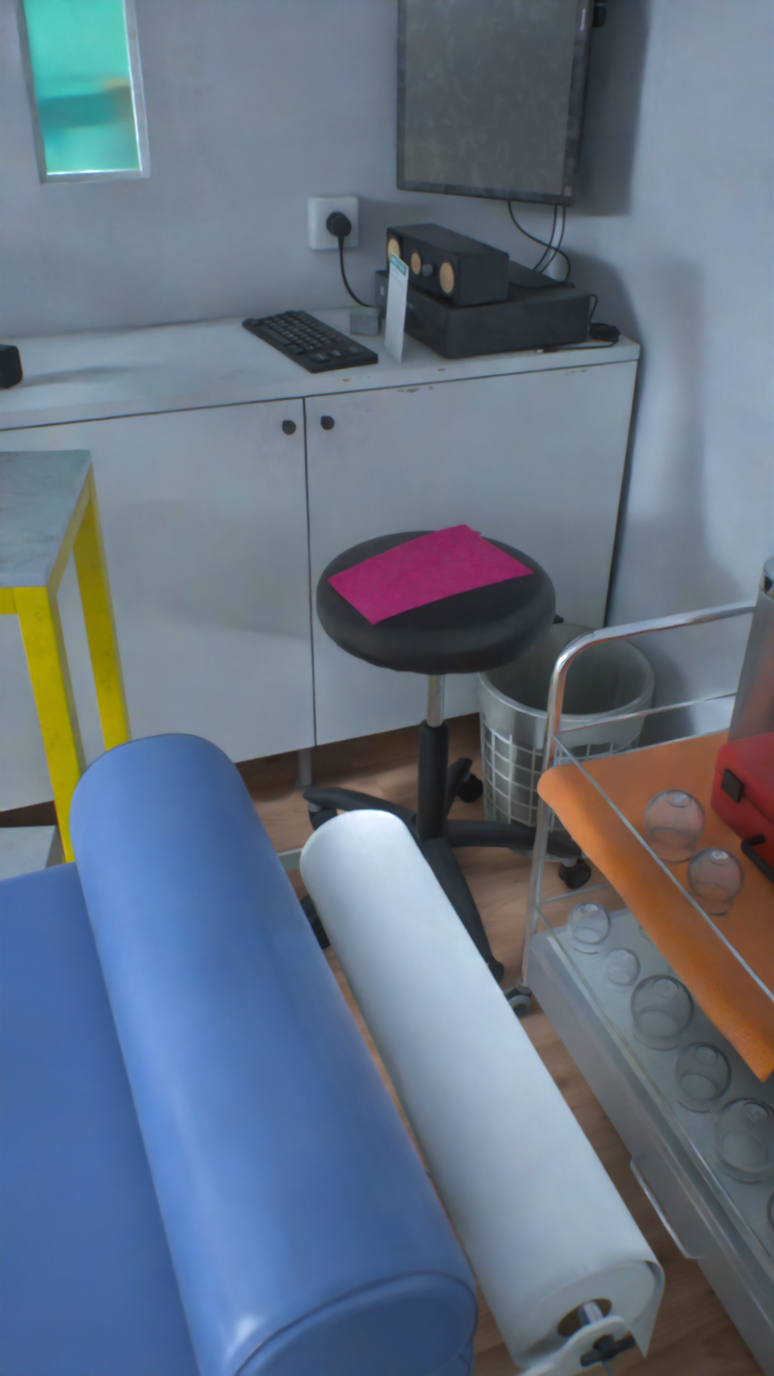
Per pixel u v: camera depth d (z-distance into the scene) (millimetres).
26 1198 770
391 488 1890
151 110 1813
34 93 1755
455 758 2363
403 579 1660
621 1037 1467
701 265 1752
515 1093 849
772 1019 1155
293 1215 630
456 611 1596
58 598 1781
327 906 1061
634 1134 1475
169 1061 738
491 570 1694
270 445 1773
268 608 1927
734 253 1672
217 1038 733
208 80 1820
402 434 1845
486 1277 775
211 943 802
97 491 1713
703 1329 1387
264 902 848
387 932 990
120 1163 793
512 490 1978
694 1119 1422
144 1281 723
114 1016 846
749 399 1702
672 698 2067
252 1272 612
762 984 1134
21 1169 788
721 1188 1289
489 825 1959
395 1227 629
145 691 1927
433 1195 681
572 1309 750
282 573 1901
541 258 2091
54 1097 838
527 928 1690
